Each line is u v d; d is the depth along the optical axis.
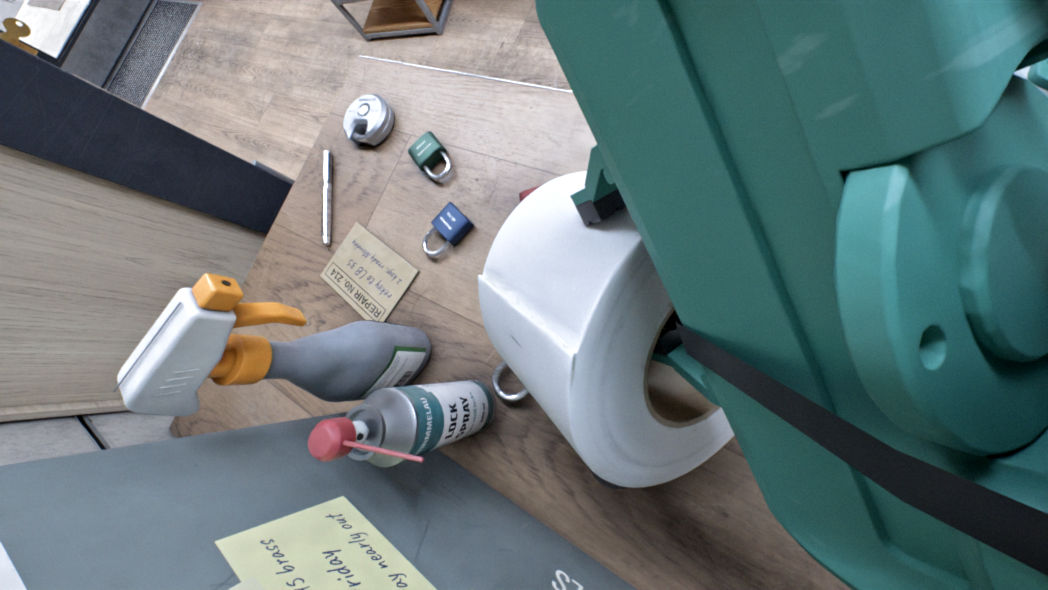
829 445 0.075
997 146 0.057
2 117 0.335
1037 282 0.056
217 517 0.190
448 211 0.402
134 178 0.424
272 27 2.230
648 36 0.073
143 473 0.196
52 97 0.355
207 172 0.481
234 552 0.174
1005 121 0.057
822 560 0.111
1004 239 0.053
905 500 0.063
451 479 0.321
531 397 0.345
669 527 0.287
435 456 0.348
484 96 0.446
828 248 0.067
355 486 0.258
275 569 0.175
